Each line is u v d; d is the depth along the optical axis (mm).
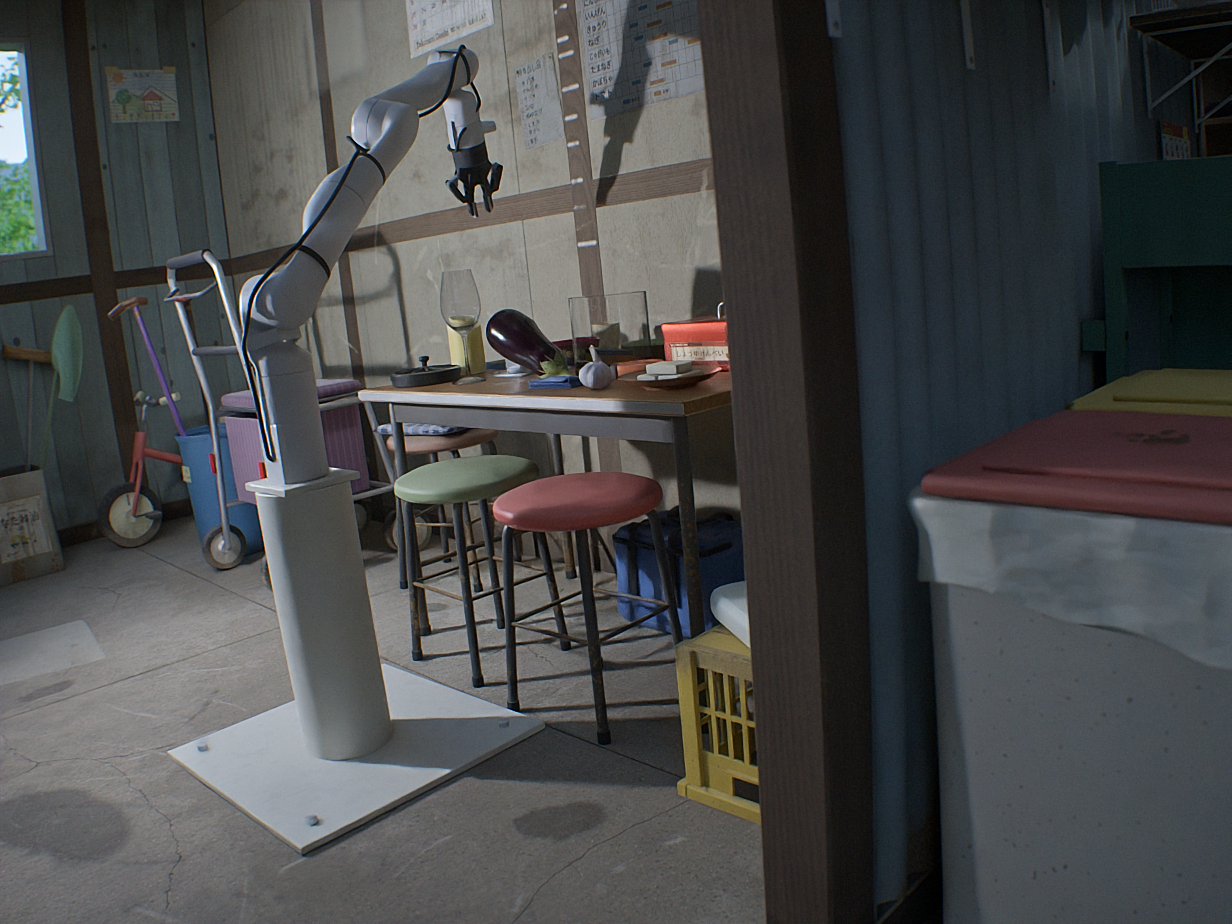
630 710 1697
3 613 2567
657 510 2314
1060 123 1189
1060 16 1203
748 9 746
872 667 906
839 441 826
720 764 1346
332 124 2978
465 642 2096
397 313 2921
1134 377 1125
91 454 3366
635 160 2132
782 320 791
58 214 3206
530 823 1360
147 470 3525
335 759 1568
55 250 3212
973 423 1036
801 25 752
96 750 1674
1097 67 1302
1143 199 1152
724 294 827
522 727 1640
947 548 755
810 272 779
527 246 2443
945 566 760
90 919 1162
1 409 3120
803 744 868
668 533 2044
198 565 2917
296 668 1550
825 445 810
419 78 1784
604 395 1566
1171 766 661
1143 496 633
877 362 885
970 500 734
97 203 3300
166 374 3552
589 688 1805
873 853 934
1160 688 657
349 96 2882
